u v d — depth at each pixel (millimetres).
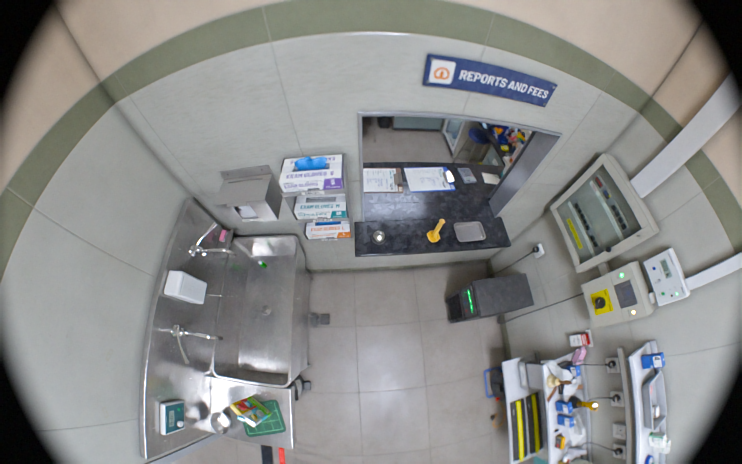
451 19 374
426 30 406
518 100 558
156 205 652
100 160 364
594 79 424
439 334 1775
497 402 1425
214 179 821
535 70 461
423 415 1417
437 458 1204
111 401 278
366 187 1363
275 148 728
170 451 405
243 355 1075
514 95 544
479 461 1149
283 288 1306
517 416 1015
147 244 600
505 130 1898
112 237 433
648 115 421
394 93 578
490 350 1678
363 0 339
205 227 960
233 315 1114
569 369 766
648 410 269
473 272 2071
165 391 505
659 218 453
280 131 665
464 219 1261
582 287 835
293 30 386
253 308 1228
